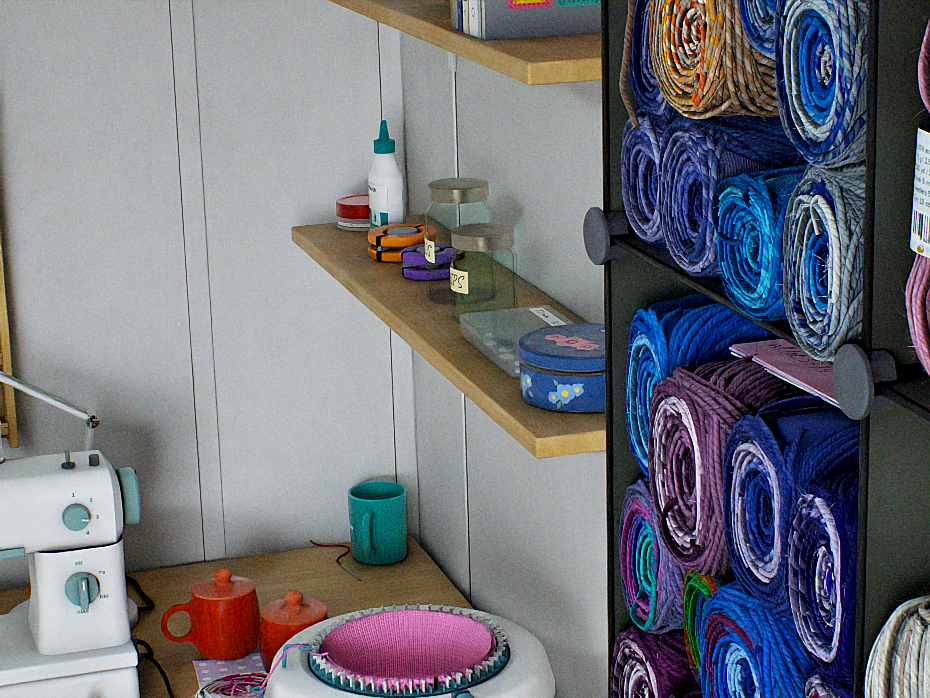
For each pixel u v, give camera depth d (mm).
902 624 933
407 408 3052
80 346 2891
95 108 2818
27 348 2870
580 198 2322
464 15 2051
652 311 1186
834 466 1024
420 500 3089
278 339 2974
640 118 1161
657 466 1164
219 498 3000
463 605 2824
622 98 1142
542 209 2445
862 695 967
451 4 2098
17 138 2797
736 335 1185
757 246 1033
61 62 2789
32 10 2762
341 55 2901
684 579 1189
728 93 1049
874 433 935
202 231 2898
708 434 1100
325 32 2886
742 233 1038
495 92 2561
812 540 995
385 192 2712
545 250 2450
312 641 2220
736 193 1024
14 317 2854
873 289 917
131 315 2902
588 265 2321
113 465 2946
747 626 1058
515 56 1901
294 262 2953
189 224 2890
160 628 2778
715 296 1069
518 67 1886
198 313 2925
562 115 2348
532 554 2618
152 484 2970
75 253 2858
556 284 2427
